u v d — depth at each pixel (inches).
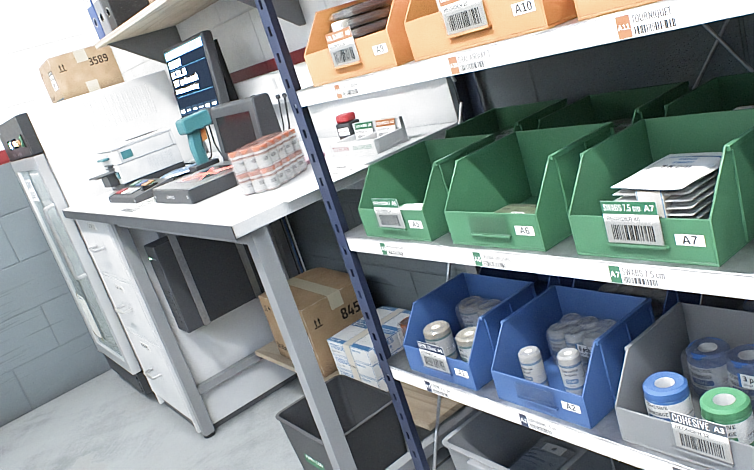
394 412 69.74
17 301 129.87
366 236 53.84
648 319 45.37
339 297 87.52
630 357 40.55
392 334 79.13
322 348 86.74
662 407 38.72
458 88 63.38
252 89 93.22
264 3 50.58
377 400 73.02
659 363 42.29
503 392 48.14
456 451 57.71
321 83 50.04
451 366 52.02
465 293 60.03
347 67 46.78
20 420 129.42
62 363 135.00
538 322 50.71
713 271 30.96
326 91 49.01
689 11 26.93
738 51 44.78
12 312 129.49
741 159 31.66
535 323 50.53
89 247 106.54
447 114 67.53
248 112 73.92
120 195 91.11
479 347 50.60
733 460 34.92
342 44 45.97
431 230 47.40
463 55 37.25
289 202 56.71
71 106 107.28
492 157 47.16
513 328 49.22
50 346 133.59
